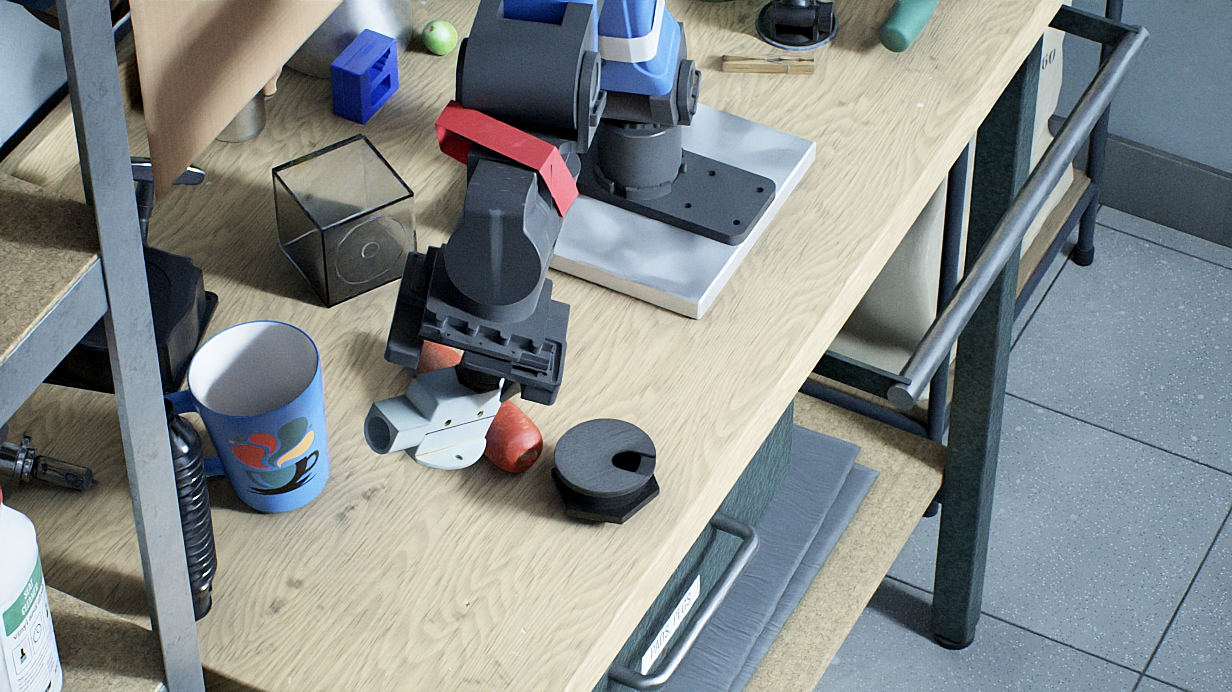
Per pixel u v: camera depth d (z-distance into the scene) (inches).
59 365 92.86
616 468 88.51
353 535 88.95
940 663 130.73
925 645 131.40
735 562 93.09
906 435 126.45
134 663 81.71
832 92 101.77
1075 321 144.41
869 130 100.49
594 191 97.13
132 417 74.99
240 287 95.86
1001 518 136.20
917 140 100.14
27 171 97.25
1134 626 131.97
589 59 75.51
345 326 94.67
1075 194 142.77
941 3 104.83
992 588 133.50
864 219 97.65
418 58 103.14
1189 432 139.56
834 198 98.32
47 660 79.52
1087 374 142.08
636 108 93.40
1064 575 133.94
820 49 103.25
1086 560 134.50
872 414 134.09
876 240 97.02
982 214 115.38
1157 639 131.47
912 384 96.42
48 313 70.23
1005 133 112.45
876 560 121.94
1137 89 144.89
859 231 97.28
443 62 102.98
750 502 97.09
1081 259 146.63
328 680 85.37
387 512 89.53
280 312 95.10
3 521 76.15
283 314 95.04
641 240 96.03
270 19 82.82
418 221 97.79
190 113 80.70
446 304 78.67
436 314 78.24
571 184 76.08
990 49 103.18
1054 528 135.77
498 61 75.19
